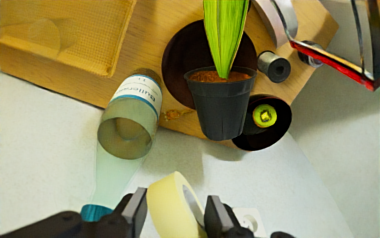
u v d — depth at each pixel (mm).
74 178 230
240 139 408
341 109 634
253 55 291
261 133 421
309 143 763
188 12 278
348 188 496
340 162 572
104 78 334
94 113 366
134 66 328
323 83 765
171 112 401
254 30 305
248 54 300
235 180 405
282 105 359
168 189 88
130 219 66
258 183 433
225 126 265
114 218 58
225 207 94
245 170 455
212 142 494
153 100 246
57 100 334
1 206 122
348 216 445
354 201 449
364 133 499
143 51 312
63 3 225
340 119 629
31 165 199
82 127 318
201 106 260
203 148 453
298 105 903
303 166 650
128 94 221
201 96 247
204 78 266
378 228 305
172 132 448
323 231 364
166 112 396
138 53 313
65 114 318
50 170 214
